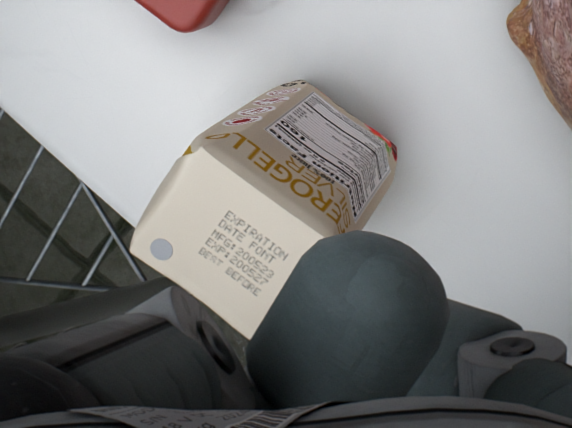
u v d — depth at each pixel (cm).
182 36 39.3
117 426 6.3
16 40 40.6
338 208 29.0
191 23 37.1
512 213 37.5
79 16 40.0
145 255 28.9
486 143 37.5
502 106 37.3
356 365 11.8
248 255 28.3
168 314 11.1
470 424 6.2
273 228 28.2
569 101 33.8
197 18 37.1
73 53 40.2
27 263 121.1
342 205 29.4
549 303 37.5
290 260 28.1
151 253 28.9
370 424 6.2
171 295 11.4
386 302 11.7
